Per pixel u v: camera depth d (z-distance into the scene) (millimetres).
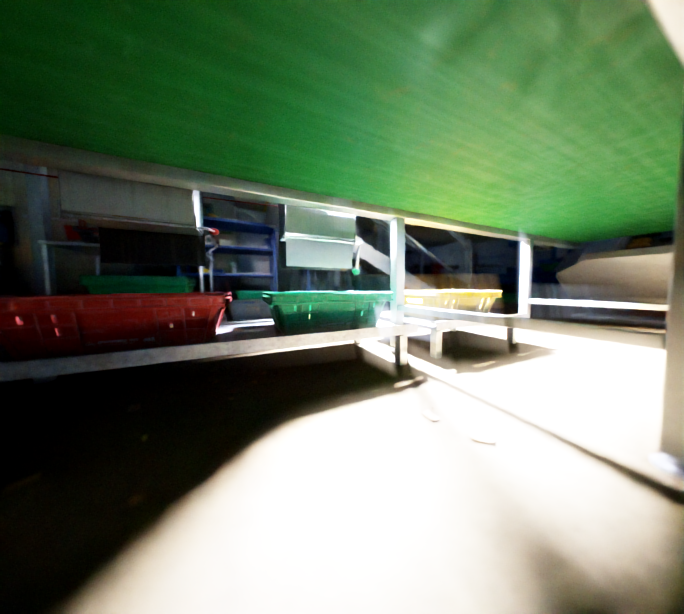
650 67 287
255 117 369
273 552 207
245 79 302
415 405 465
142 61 278
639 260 1228
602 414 430
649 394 507
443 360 751
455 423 403
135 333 472
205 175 551
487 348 893
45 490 271
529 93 325
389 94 326
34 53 268
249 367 691
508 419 414
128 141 429
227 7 225
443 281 7808
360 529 227
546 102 341
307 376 619
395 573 192
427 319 905
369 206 757
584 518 237
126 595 178
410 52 268
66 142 431
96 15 231
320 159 491
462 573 192
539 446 344
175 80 303
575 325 379
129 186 537
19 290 2515
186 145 441
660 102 342
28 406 466
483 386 553
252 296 2560
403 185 617
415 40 255
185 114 362
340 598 176
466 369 665
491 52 268
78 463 312
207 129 397
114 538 219
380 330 631
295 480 285
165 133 407
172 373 644
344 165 515
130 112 358
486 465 308
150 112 358
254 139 424
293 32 247
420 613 168
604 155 480
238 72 292
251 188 597
